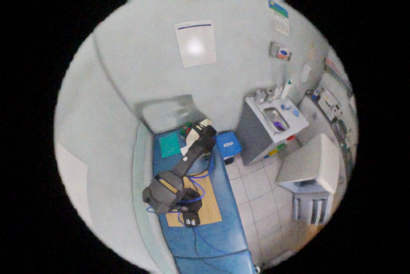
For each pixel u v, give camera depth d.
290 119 0.549
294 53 0.352
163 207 0.162
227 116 0.947
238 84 0.646
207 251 0.244
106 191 0.189
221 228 0.374
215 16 0.211
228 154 0.977
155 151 0.763
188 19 0.213
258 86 0.685
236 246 0.249
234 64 0.500
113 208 0.169
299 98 0.917
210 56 0.433
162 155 0.726
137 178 0.459
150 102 0.596
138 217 0.278
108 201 0.166
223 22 0.247
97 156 0.214
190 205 0.423
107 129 0.320
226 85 0.638
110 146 0.324
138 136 0.615
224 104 0.799
